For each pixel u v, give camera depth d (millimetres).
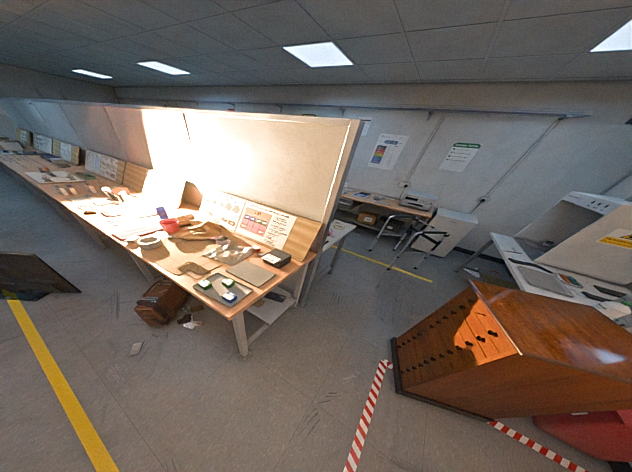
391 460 935
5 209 2719
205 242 1196
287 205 1155
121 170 2011
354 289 2032
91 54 2852
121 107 1500
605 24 1103
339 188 923
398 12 1215
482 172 2495
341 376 1250
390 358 1397
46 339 1249
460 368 831
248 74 2853
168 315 1368
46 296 1535
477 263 2873
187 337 1366
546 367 652
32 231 2313
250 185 1228
